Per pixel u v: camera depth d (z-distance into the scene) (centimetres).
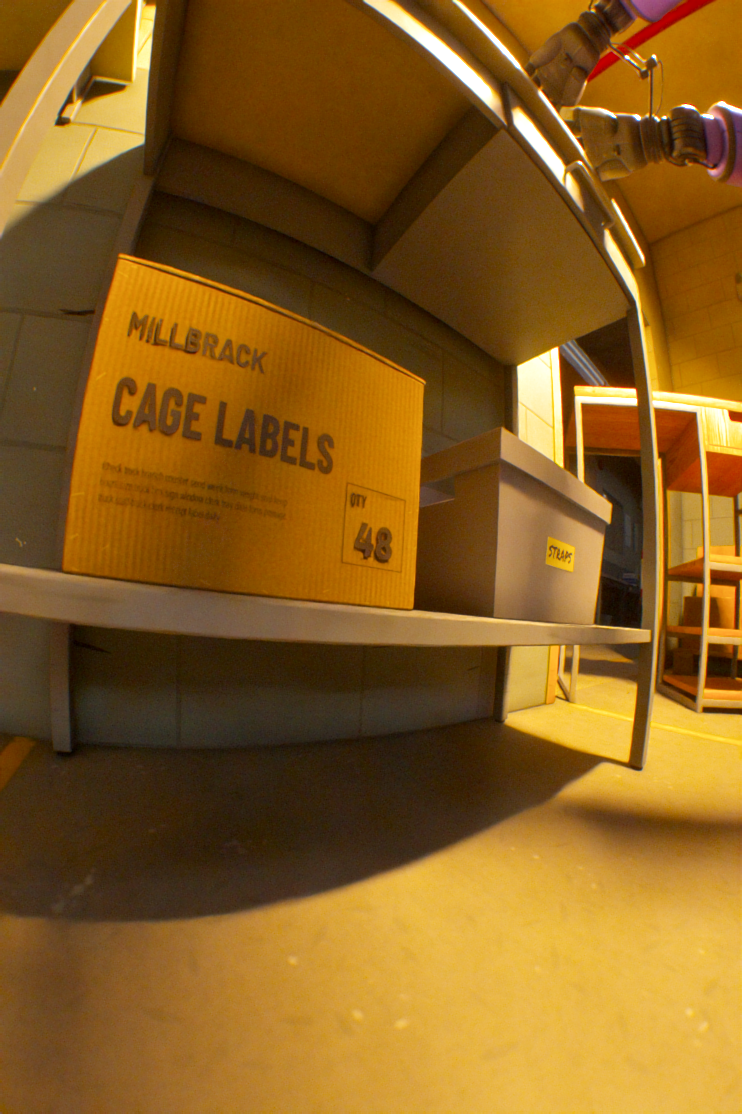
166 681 59.3
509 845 43.3
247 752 65.0
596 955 24.0
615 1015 17.7
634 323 66.5
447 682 94.7
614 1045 15.4
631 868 34.8
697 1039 12.6
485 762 71.6
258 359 30.7
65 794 36.3
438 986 23.5
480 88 37.1
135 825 36.4
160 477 26.3
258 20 32.8
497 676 101.2
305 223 67.4
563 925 28.5
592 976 21.9
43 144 37.4
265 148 56.9
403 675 87.0
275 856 38.2
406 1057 17.6
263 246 66.8
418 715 89.6
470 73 36.0
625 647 432.3
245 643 67.3
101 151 45.3
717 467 111.4
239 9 30.4
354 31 35.9
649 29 79.3
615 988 20.0
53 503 48.0
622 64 127.8
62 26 9.8
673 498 234.9
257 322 30.6
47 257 42.9
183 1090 12.6
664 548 147.4
